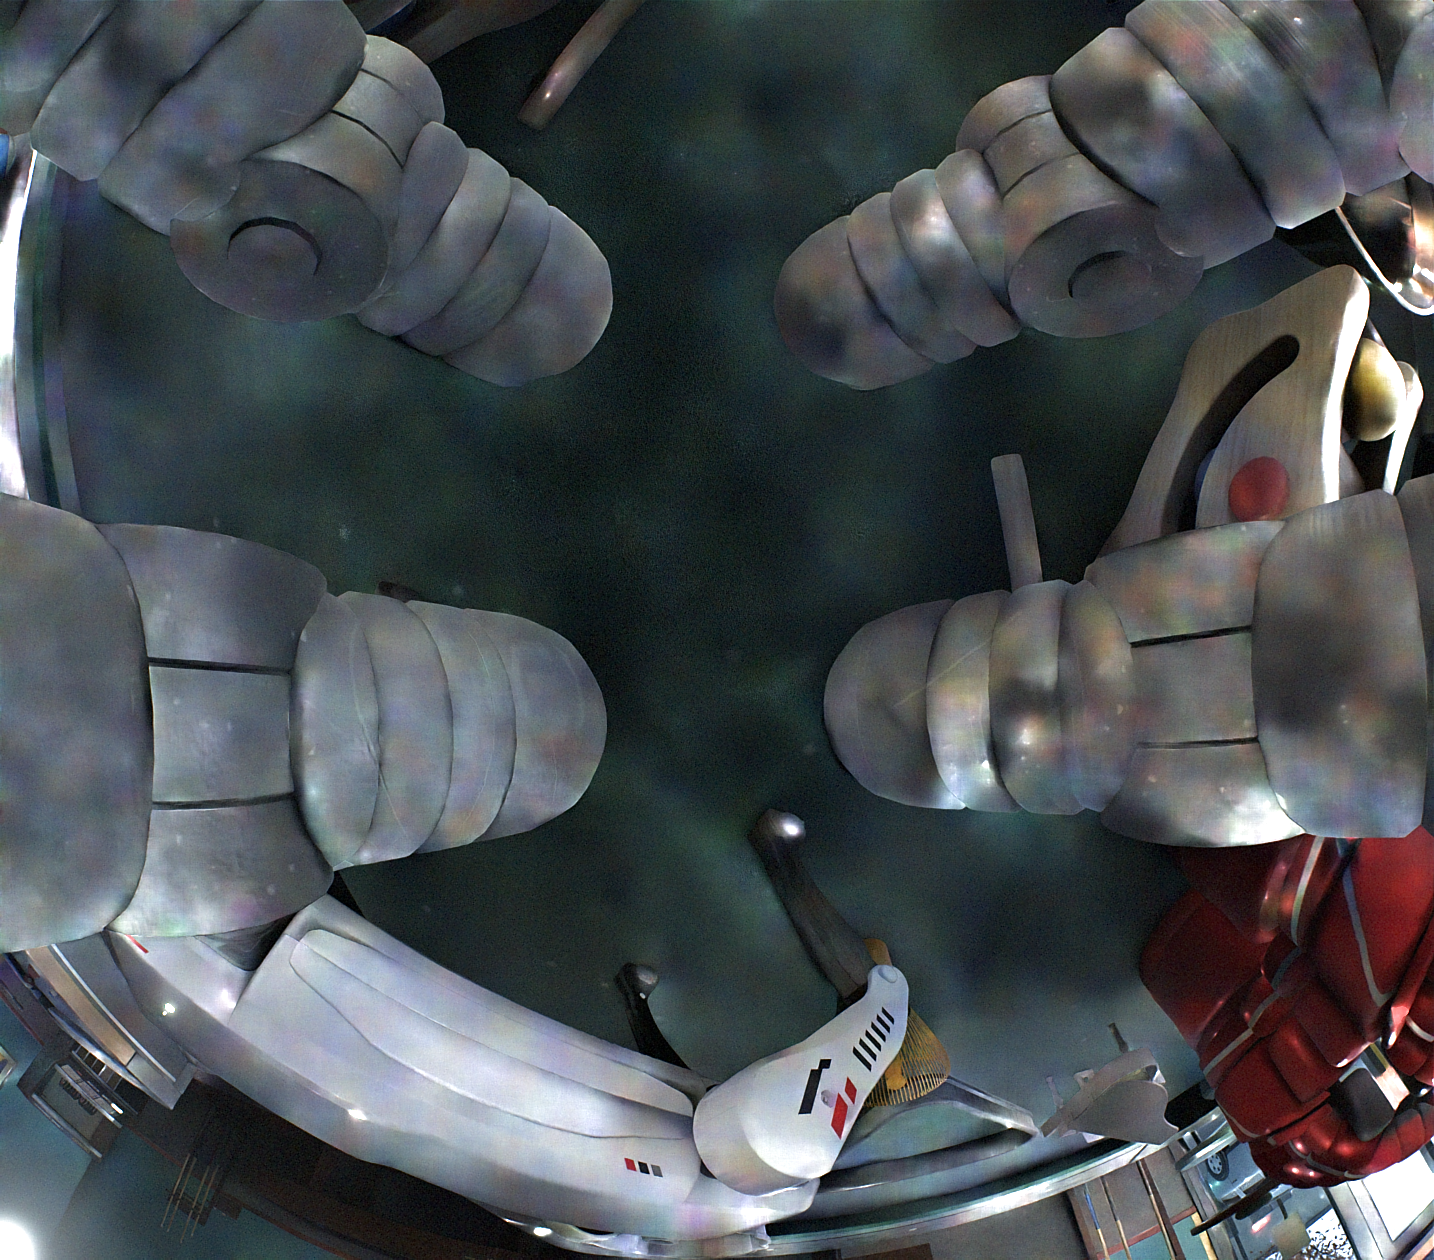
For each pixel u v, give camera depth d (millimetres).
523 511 243
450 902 324
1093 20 144
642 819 297
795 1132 123
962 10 154
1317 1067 147
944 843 306
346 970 122
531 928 330
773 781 289
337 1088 97
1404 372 115
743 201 199
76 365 193
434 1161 113
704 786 290
